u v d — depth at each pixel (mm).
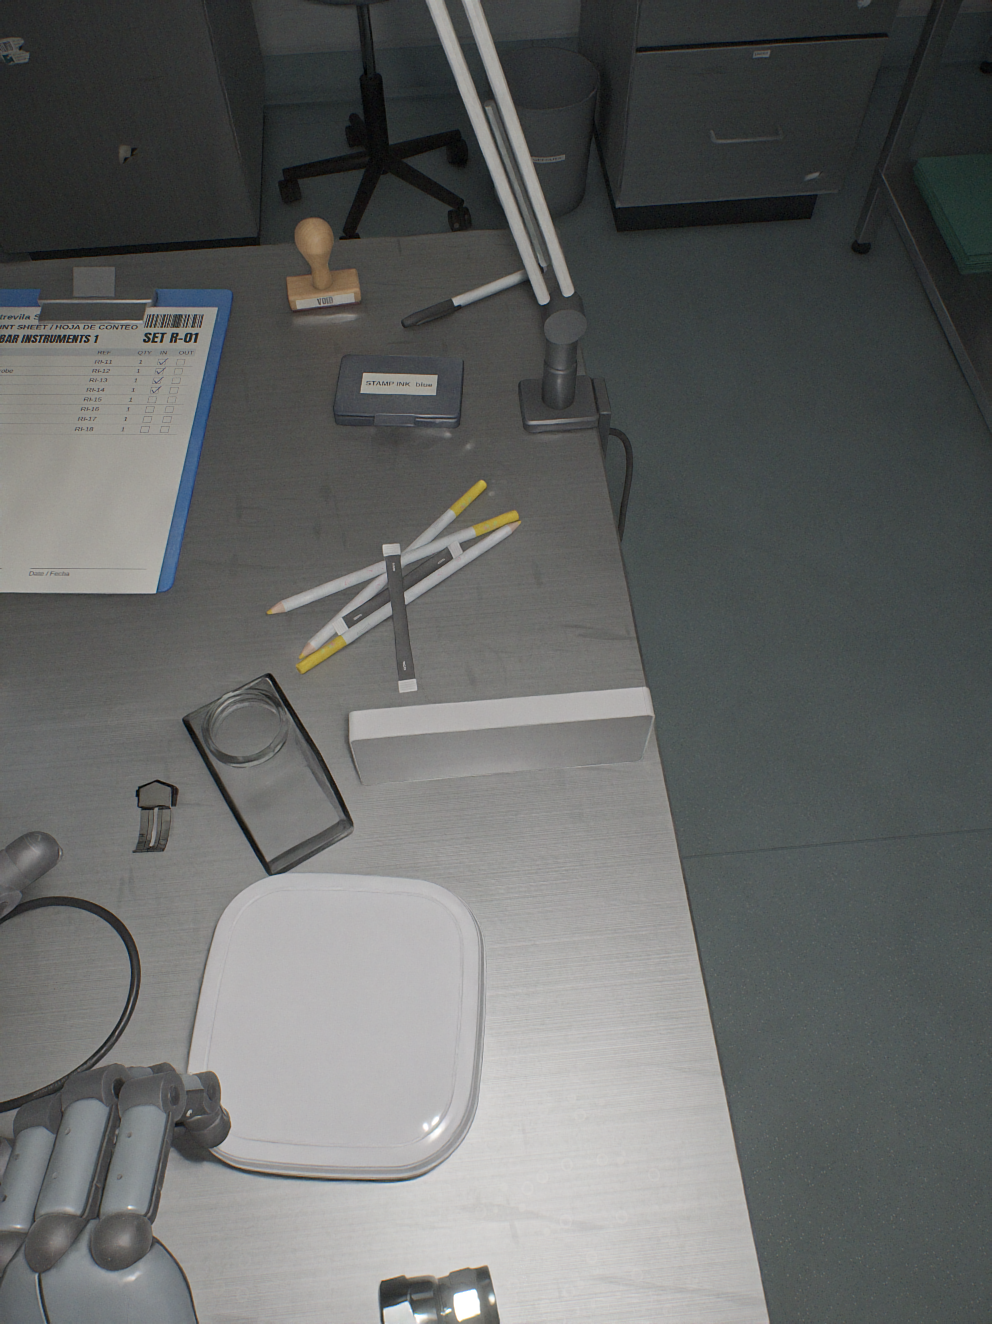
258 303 887
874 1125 1389
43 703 687
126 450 795
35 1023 581
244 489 781
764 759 1669
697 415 2058
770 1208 1340
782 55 1964
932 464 1986
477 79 2621
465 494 766
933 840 1595
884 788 1641
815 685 1739
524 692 688
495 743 618
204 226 2164
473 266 909
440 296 890
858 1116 1395
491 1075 565
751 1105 1403
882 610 1815
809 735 1690
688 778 1653
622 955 598
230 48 2040
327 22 2471
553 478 783
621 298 2237
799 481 1968
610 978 591
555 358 760
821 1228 1327
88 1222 331
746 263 2292
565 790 651
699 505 1940
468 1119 499
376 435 808
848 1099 1406
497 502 772
